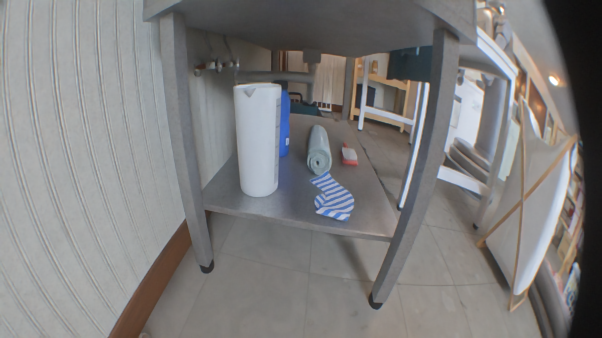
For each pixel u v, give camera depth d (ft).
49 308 0.419
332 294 1.566
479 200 2.604
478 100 3.526
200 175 2.128
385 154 4.243
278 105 1.335
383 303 1.433
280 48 3.320
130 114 1.024
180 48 0.932
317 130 2.227
